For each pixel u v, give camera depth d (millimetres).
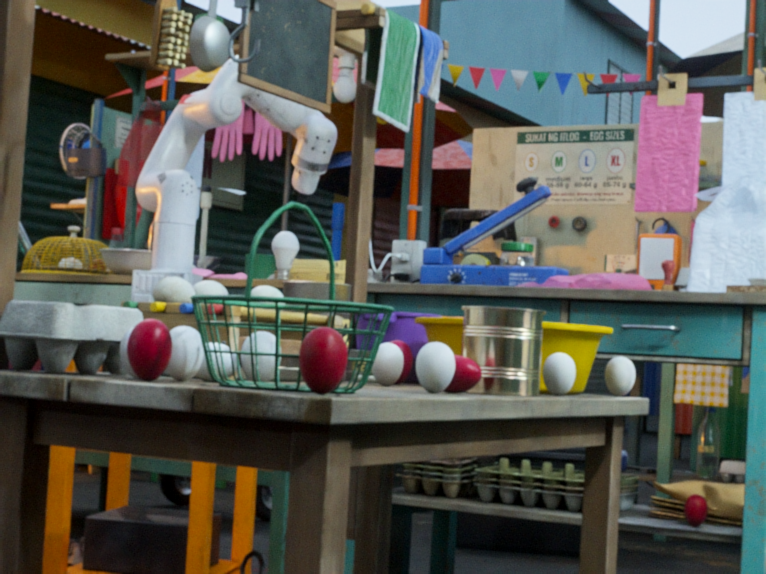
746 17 5106
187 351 1384
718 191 2837
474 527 4234
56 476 2506
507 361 1620
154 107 3694
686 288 2867
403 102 2015
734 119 2850
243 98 2779
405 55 2020
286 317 1666
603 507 1902
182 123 2788
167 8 1599
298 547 1229
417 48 2057
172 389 1266
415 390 1619
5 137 1455
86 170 5925
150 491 5347
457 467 2810
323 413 1181
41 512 1424
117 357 1472
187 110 2772
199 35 1666
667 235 2923
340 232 3615
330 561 1228
